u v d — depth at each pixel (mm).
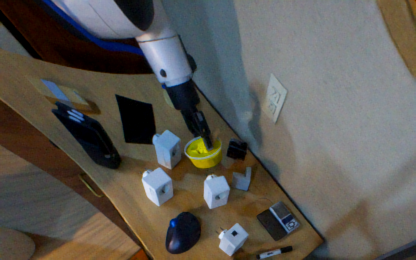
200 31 773
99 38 527
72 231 707
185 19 802
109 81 796
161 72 550
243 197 817
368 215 677
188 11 777
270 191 861
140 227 679
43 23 867
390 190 583
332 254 904
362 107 519
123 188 699
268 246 787
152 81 850
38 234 686
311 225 898
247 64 689
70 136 703
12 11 849
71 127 598
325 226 841
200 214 748
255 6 602
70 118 586
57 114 584
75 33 517
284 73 615
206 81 872
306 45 543
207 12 721
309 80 574
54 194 728
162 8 537
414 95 449
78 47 905
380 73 468
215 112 898
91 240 713
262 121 776
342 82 522
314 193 788
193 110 615
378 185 600
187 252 698
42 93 706
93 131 596
